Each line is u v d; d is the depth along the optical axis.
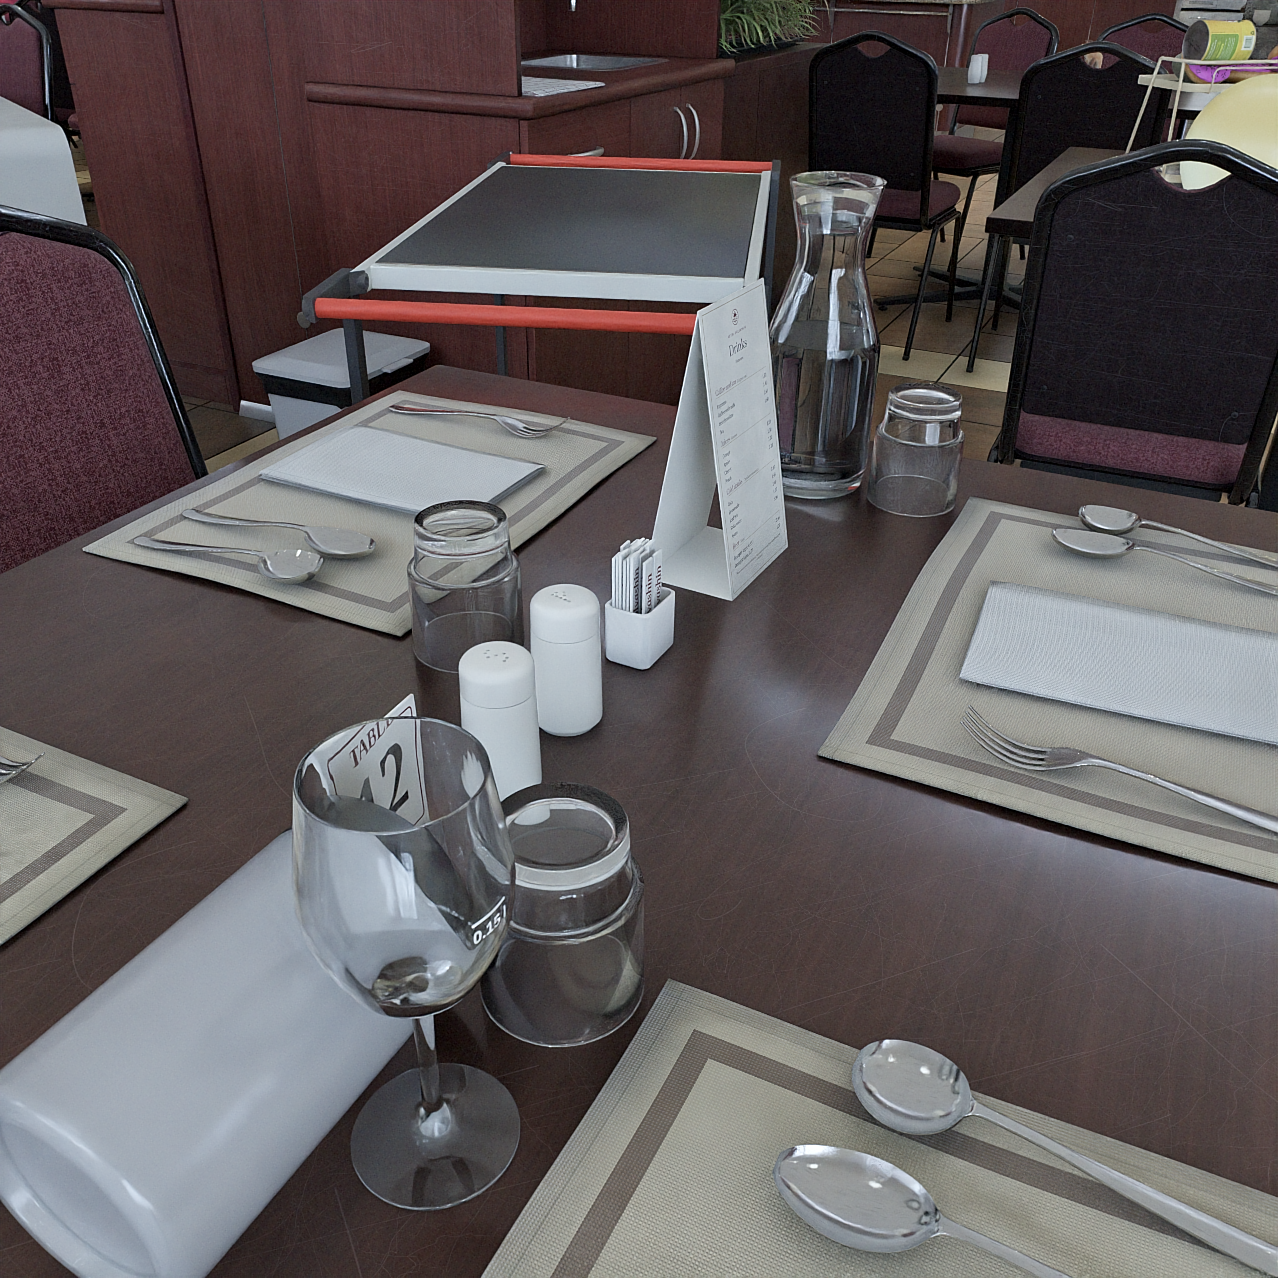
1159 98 3.184
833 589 0.882
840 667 0.788
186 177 3.053
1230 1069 0.510
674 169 2.219
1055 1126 0.478
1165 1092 0.500
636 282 1.438
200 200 3.030
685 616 0.844
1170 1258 0.433
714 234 1.640
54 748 0.690
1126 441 1.961
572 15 3.125
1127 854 0.630
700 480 0.913
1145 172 1.625
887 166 3.625
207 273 3.174
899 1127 0.468
